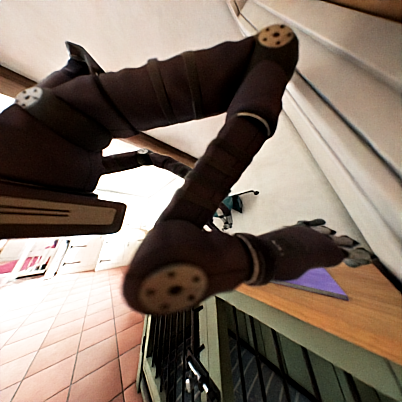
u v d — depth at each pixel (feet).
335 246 0.411
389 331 0.478
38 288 4.846
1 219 0.380
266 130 0.542
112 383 1.809
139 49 2.093
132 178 7.404
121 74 0.500
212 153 0.488
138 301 0.251
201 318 1.187
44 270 6.324
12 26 1.834
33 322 3.047
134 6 1.688
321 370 1.495
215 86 0.521
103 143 0.733
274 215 2.519
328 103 0.538
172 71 0.487
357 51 0.454
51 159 0.509
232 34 1.949
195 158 5.318
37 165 0.480
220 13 1.756
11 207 0.400
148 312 0.264
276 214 2.494
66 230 0.493
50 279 5.719
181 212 0.494
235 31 1.920
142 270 0.243
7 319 3.168
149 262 0.245
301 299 0.697
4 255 9.490
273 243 0.439
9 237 0.393
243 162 0.527
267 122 0.481
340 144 0.467
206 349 1.060
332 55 0.549
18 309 3.566
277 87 0.465
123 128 0.684
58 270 6.662
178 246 0.260
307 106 0.604
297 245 0.420
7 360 2.160
